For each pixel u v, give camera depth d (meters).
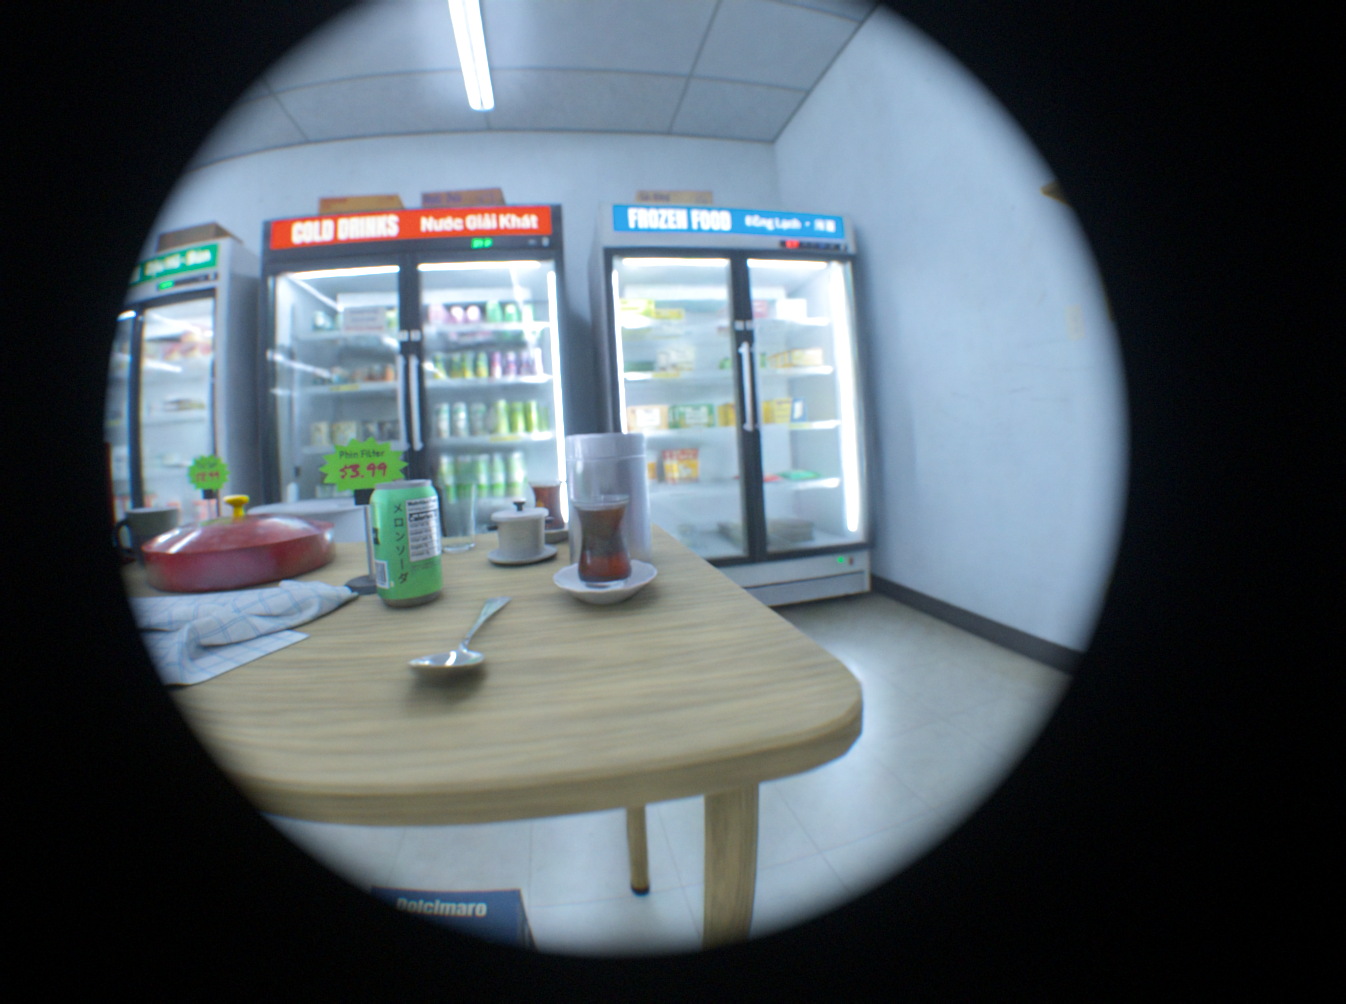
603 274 2.034
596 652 0.314
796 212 2.140
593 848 0.882
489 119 2.659
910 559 2.068
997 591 1.577
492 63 2.202
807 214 2.147
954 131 1.566
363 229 1.879
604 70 2.323
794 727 0.210
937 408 1.868
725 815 0.259
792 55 2.210
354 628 0.369
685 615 0.372
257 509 1.524
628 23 2.000
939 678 1.412
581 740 0.214
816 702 0.230
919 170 1.803
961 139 1.541
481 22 1.914
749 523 2.080
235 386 1.898
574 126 2.801
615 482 0.508
